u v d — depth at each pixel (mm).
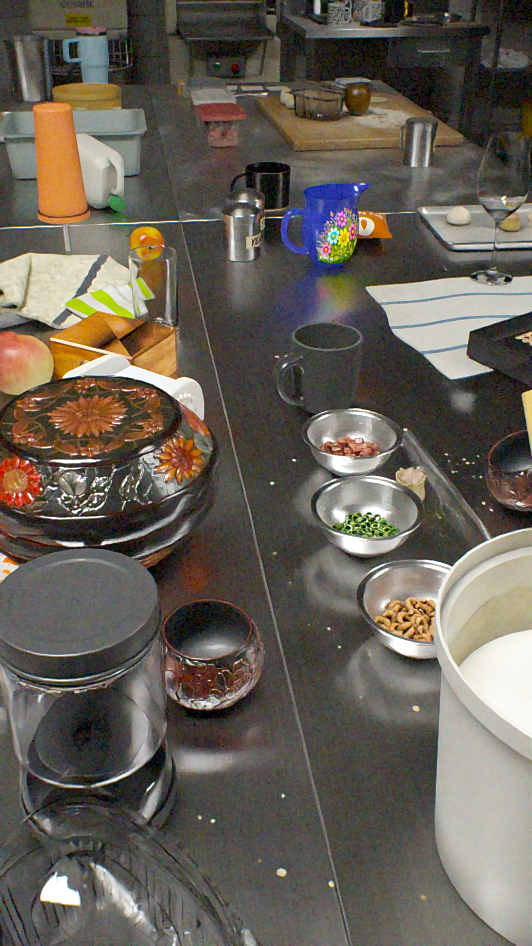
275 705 726
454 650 588
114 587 564
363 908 581
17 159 2023
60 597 556
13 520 779
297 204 1900
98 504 772
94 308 1371
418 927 570
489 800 513
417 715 717
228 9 4696
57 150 1522
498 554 602
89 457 784
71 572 577
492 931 568
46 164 1534
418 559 886
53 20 4199
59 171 1538
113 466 782
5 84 4933
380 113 2563
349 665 764
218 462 864
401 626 774
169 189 1993
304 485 996
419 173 2116
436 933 567
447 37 4493
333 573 867
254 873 601
